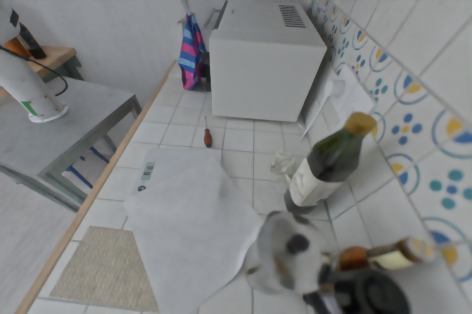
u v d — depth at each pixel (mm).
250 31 486
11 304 997
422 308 217
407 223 244
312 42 450
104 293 328
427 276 214
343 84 403
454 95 203
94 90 772
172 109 674
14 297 1016
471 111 187
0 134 597
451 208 197
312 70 480
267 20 551
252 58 469
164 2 759
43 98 602
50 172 539
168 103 697
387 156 285
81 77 1069
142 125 615
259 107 587
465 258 182
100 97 742
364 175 332
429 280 212
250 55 464
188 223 411
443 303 197
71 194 621
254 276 306
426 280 215
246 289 342
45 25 869
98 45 921
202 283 345
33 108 602
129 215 419
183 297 330
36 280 340
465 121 194
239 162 529
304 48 440
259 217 426
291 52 450
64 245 378
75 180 1491
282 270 204
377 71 322
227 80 523
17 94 559
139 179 462
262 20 550
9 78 524
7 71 512
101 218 416
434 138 220
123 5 780
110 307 320
